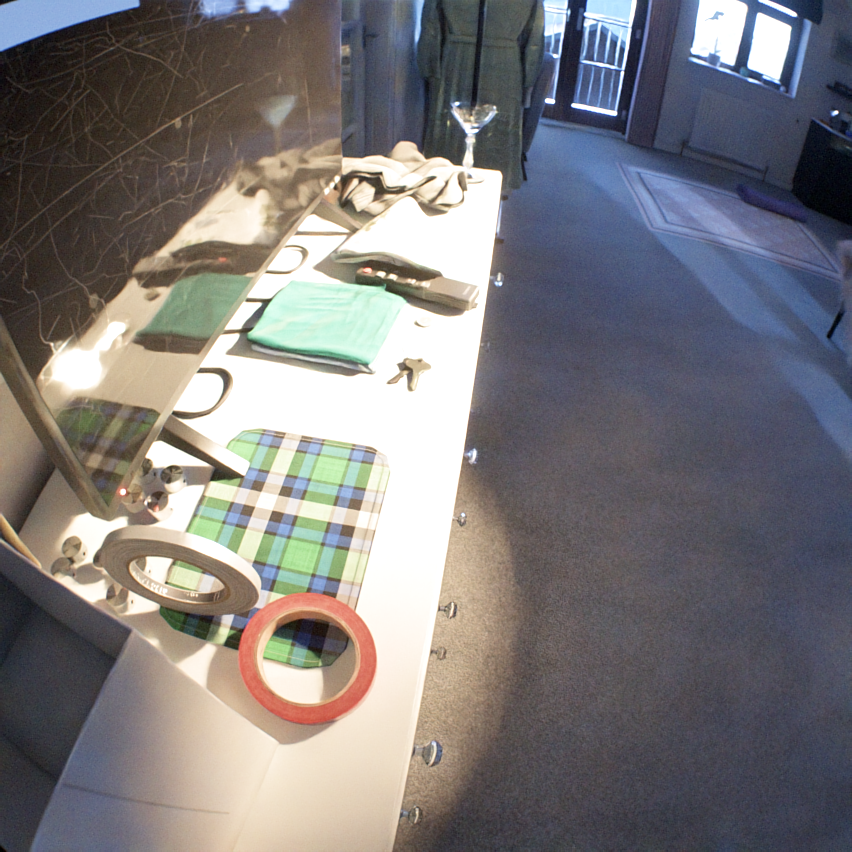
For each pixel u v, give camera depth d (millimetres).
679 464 1580
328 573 437
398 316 682
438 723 1042
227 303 558
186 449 482
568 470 1547
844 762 866
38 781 232
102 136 286
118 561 332
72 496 466
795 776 874
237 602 376
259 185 570
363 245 764
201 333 512
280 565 438
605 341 1981
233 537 453
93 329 336
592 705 1071
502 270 2281
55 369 300
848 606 1204
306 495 490
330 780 318
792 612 1211
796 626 1179
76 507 458
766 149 3664
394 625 411
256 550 446
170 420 471
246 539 453
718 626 1200
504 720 1050
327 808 303
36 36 183
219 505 475
